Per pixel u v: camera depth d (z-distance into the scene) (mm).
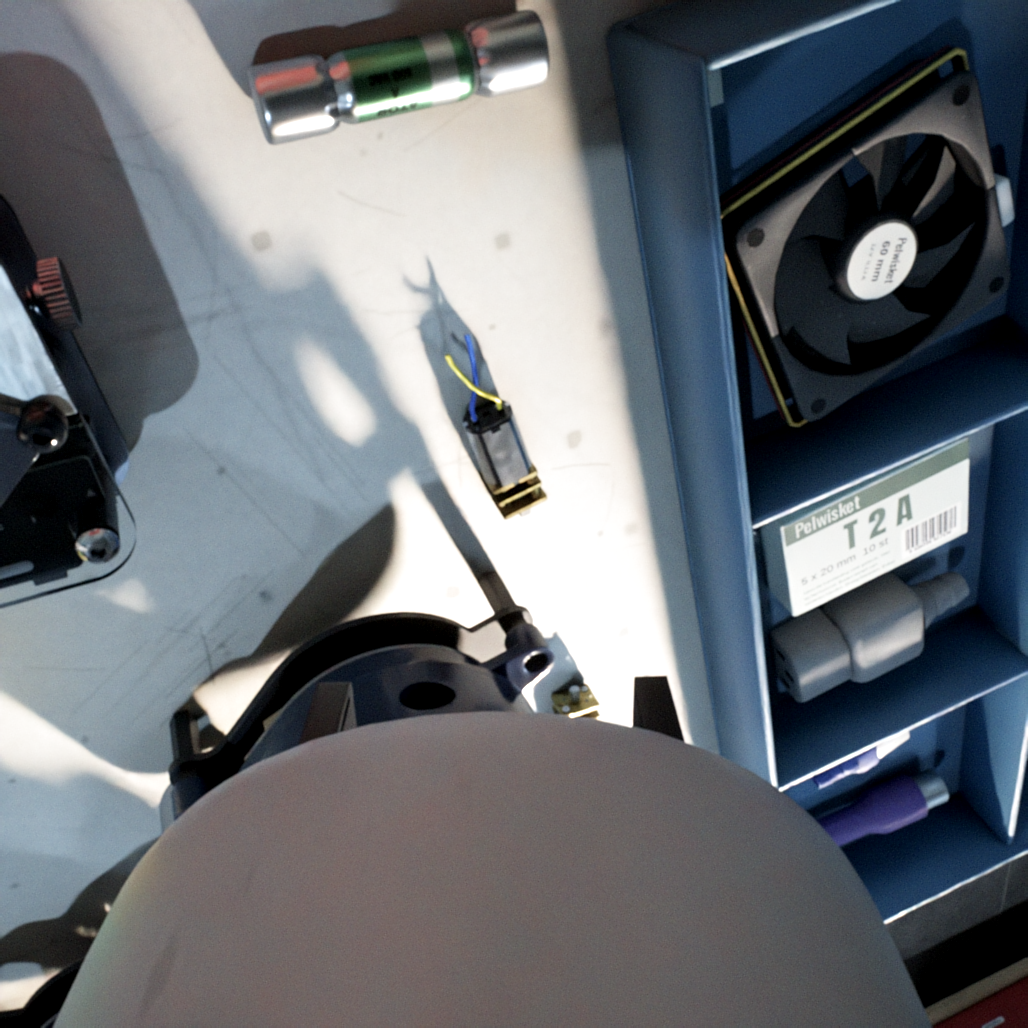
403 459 234
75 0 163
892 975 77
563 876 72
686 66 168
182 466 216
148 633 237
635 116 196
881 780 382
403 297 211
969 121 211
